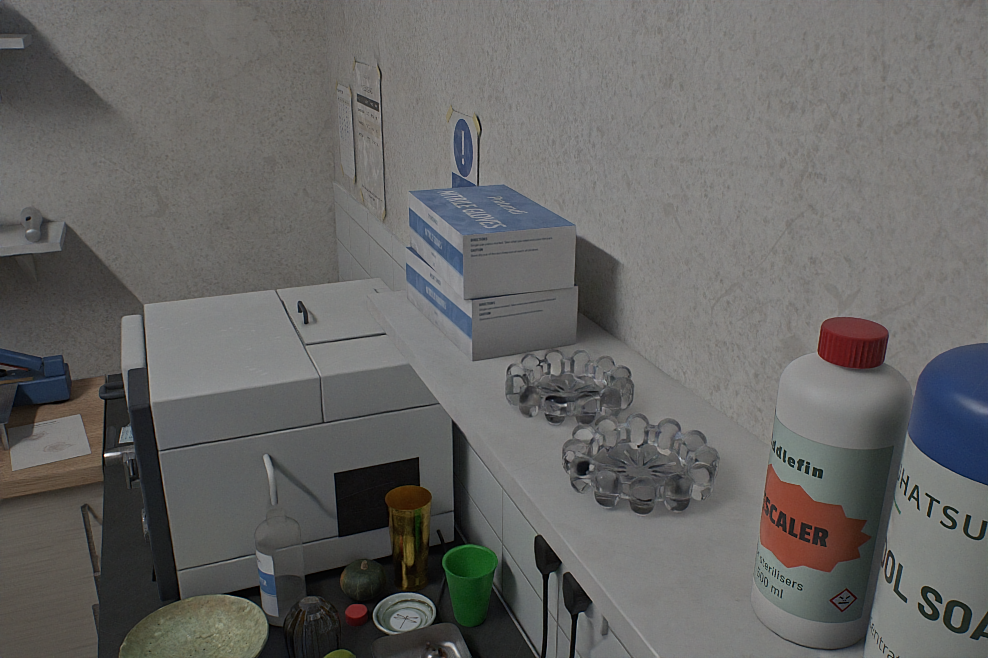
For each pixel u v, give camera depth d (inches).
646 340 35.00
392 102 65.27
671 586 21.66
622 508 24.92
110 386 56.33
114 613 53.61
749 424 29.37
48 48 75.92
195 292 87.79
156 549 51.39
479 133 48.84
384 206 71.10
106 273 84.00
